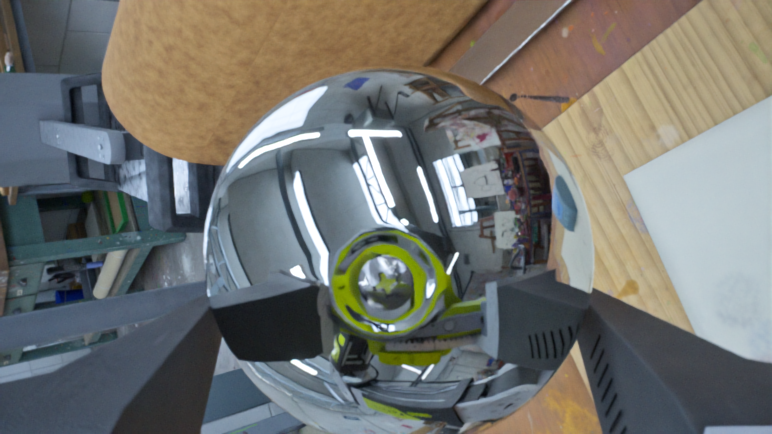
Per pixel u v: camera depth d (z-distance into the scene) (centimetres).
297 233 11.2
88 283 441.7
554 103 35.1
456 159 11.0
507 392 11.9
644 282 30.6
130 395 9.2
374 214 10.9
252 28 33.5
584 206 11.7
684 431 8.6
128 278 376.7
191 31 34.3
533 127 11.5
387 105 11.2
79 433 8.5
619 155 30.9
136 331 11.7
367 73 11.6
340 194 11.0
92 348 580.5
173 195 92.3
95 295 392.8
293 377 12.0
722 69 26.6
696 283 28.5
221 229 12.1
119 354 10.7
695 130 27.8
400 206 10.8
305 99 11.7
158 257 386.4
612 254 31.9
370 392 11.7
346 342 11.3
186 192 105.1
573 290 11.6
